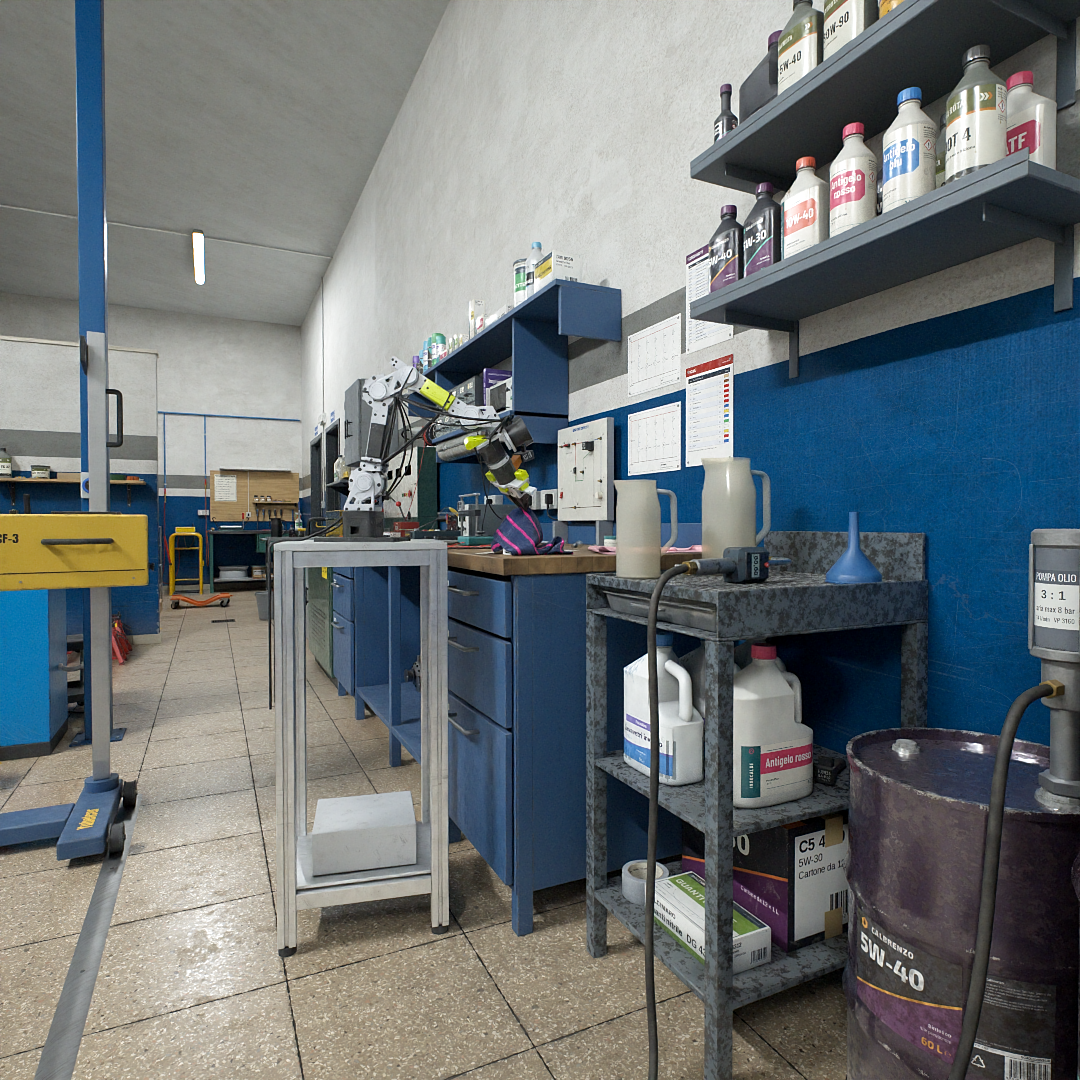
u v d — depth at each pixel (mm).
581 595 1704
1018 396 1242
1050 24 1141
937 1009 973
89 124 3090
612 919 1715
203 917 1727
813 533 1645
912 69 1280
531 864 1655
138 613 5633
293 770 1564
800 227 1412
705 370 2020
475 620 1814
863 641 1541
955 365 1346
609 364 2508
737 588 1299
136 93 4988
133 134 5513
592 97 2601
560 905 1778
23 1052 1287
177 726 3356
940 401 1374
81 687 3753
